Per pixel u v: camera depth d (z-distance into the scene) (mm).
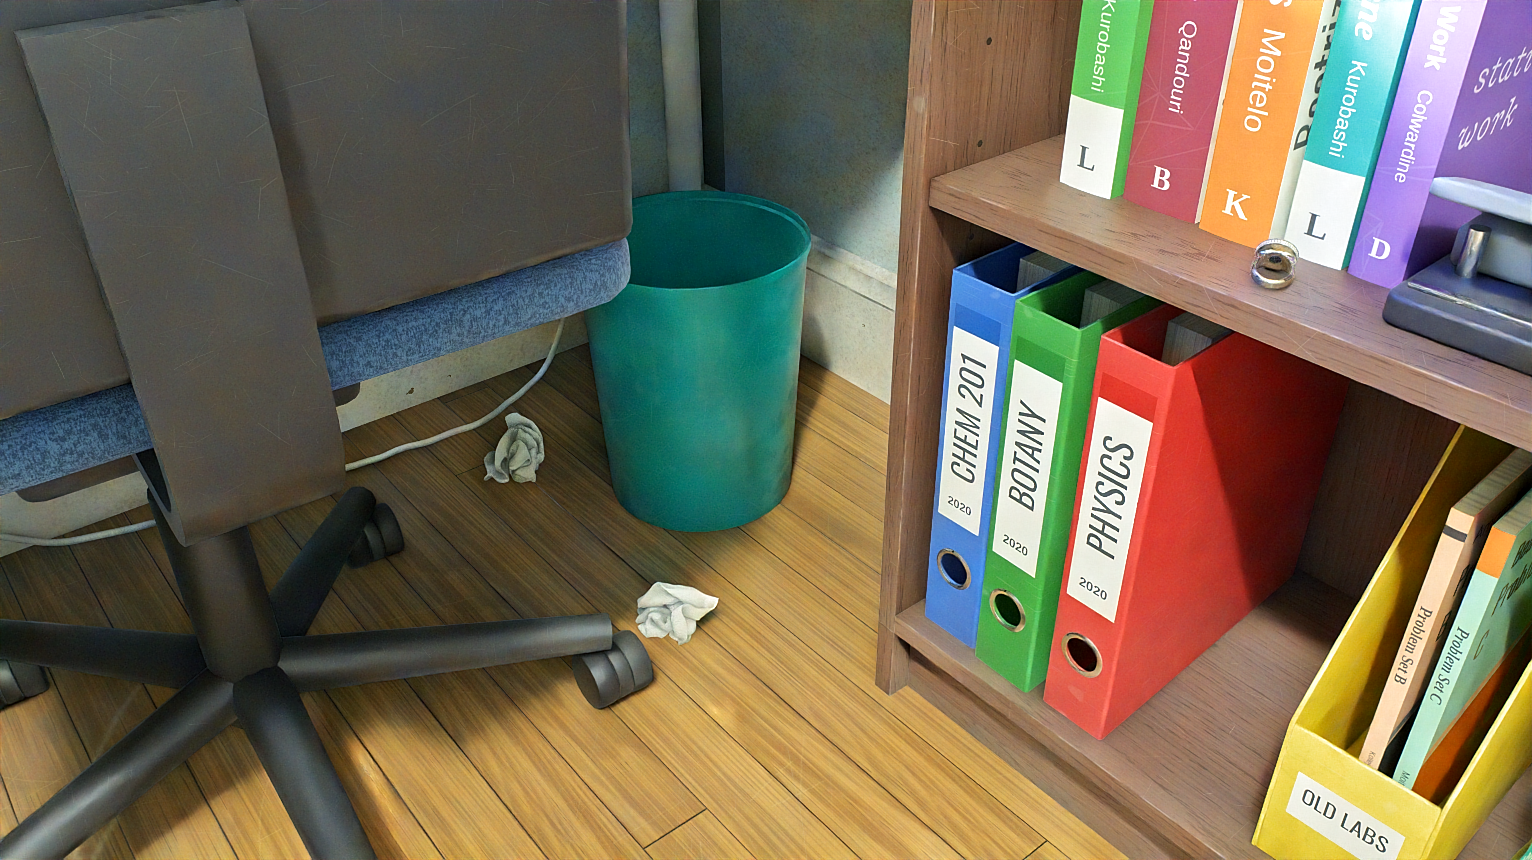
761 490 1181
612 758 944
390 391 1356
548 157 543
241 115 441
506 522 1198
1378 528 921
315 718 982
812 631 1062
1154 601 799
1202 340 736
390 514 1133
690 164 1394
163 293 453
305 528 1193
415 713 985
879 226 1304
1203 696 872
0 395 455
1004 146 790
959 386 820
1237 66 636
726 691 1003
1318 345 589
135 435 542
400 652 898
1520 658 758
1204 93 659
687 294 1021
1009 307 759
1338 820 706
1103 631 796
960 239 802
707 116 1479
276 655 865
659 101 1440
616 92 547
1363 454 909
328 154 482
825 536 1175
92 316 460
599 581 1122
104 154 420
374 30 468
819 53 1282
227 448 497
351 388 686
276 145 468
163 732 823
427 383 1382
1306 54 605
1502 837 768
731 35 1387
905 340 820
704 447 1120
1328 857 722
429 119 500
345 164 489
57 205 433
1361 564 943
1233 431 772
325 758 816
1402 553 709
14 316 443
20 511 1154
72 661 917
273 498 530
